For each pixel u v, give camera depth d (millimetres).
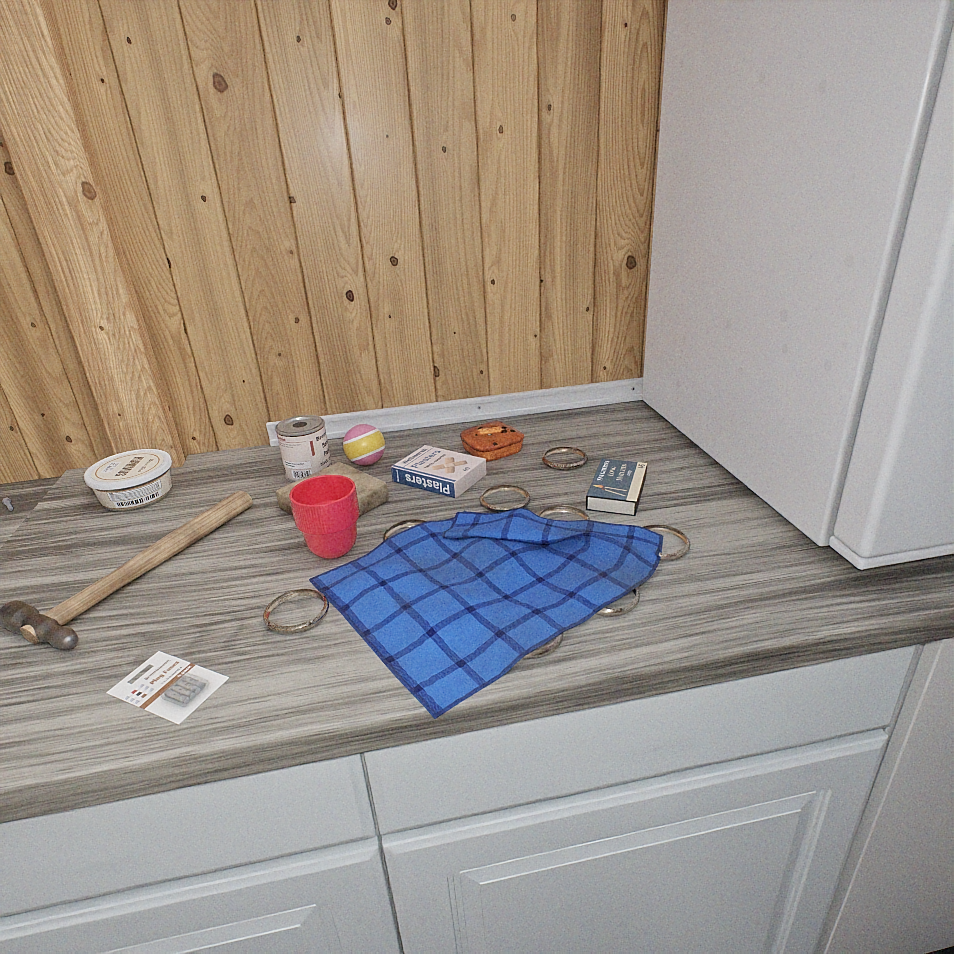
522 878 781
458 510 907
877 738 799
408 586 739
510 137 1002
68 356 1023
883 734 803
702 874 854
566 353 1180
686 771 773
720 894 886
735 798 789
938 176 538
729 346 882
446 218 1037
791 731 750
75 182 882
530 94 981
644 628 672
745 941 960
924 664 759
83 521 938
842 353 675
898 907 1004
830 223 666
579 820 750
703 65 852
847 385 674
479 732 653
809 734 759
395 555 801
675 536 820
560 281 1119
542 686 611
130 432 1048
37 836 603
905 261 582
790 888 929
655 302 1085
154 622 725
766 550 782
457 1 911
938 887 999
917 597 692
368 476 943
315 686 625
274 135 942
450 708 591
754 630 661
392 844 713
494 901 791
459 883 773
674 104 937
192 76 894
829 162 656
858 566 695
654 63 994
